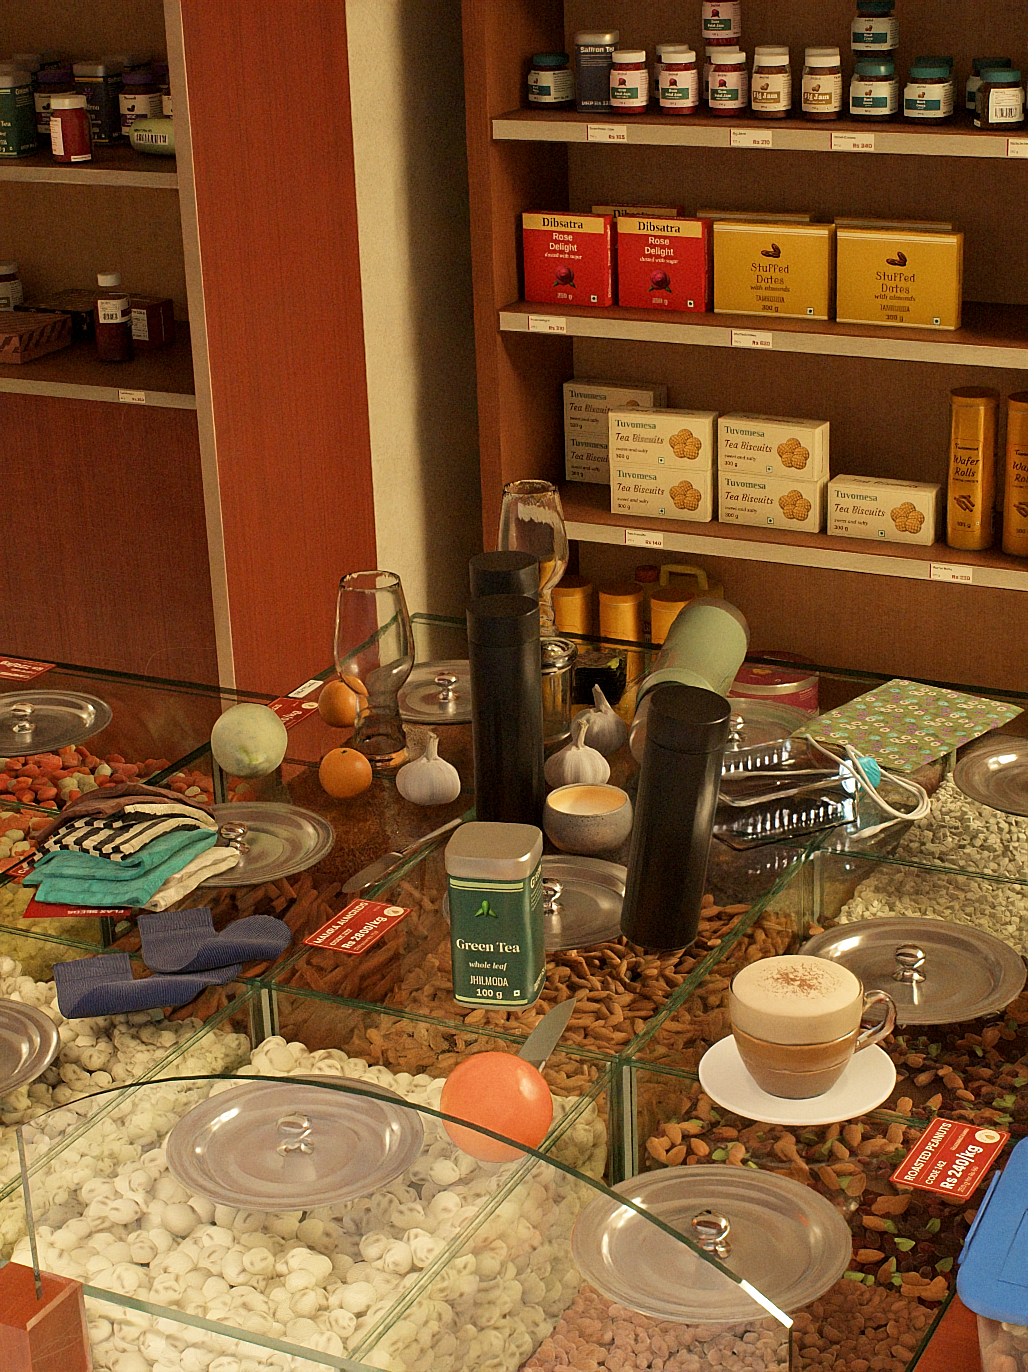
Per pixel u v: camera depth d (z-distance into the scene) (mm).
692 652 2487
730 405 4579
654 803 1986
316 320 4220
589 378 4663
